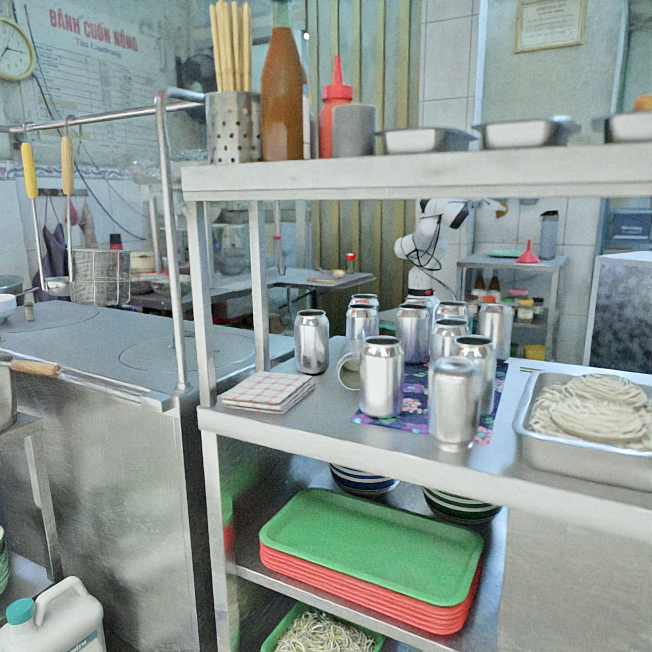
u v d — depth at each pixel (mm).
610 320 1812
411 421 754
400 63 3122
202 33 3708
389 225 3397
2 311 1375
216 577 901
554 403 720
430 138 595
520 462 642
